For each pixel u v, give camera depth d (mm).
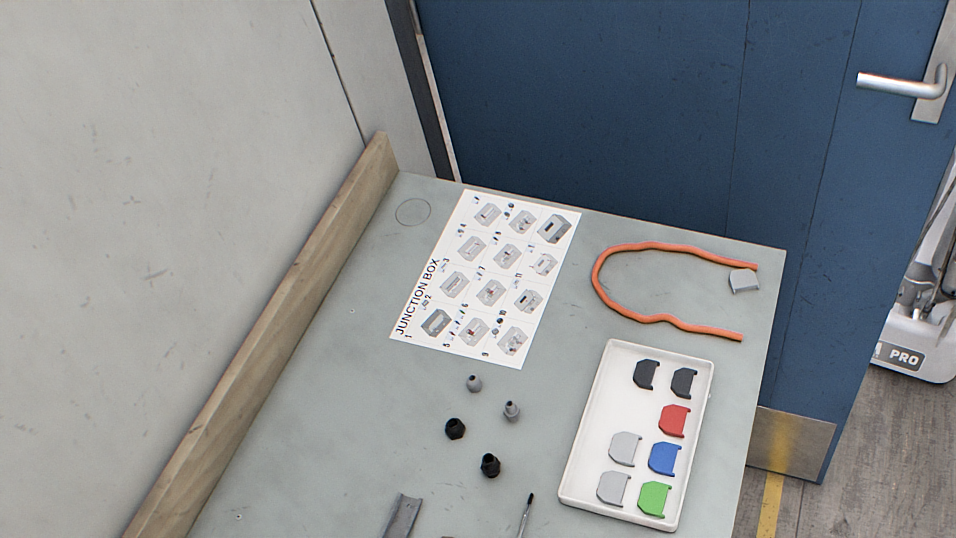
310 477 837
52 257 614
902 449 1890
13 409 606
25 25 558
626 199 1251
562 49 1056
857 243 1196
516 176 1275
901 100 984
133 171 673
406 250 1007
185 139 723
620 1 977
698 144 1125
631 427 867
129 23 641
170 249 731
